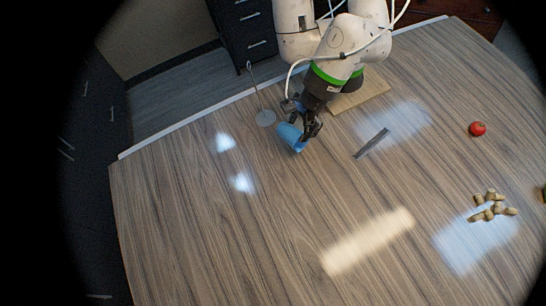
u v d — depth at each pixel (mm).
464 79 892
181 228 680
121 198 730
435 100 847
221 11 1534
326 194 707
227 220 685
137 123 1920
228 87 2032
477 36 1025
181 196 724
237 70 2027
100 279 867
